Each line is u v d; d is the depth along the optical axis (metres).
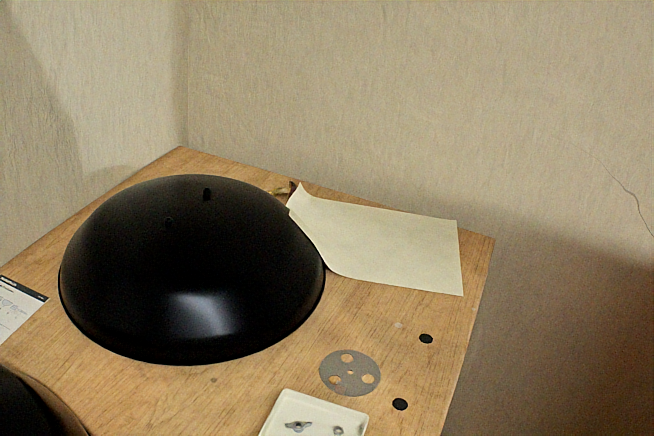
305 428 0.562
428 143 0.932
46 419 0.422
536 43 0.779
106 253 0.643
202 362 0.617
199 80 1.040
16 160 0.692
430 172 0.957
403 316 0.733
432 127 0.915
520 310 1.026
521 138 0.864
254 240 0.692
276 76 0.976
